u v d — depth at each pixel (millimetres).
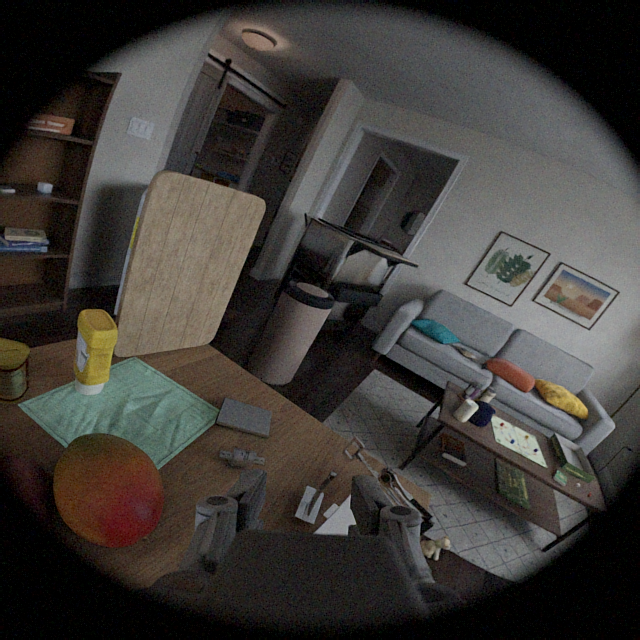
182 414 499
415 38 1612
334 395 2032
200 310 630
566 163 2408
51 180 1456
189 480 399
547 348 2548
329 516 329
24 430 352
